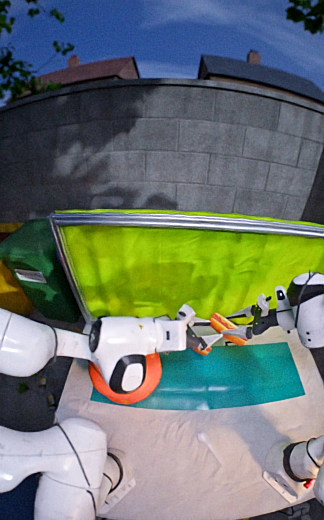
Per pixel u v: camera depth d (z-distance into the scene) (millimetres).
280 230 549
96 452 228
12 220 1580
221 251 661
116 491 295
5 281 1263
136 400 527
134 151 1238
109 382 342
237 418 538
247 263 692
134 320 397
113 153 1243
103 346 333
